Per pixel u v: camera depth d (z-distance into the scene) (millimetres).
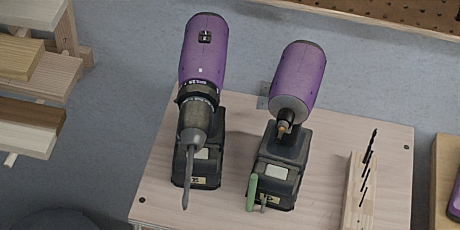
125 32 1112
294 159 988
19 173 1531
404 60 1034
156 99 1226
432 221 1033
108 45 1144
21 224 1491
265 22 1035
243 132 1104
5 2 921
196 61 867
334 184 1048
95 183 1490
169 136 1087
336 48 1045
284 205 991
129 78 1198
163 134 1089
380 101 1113
